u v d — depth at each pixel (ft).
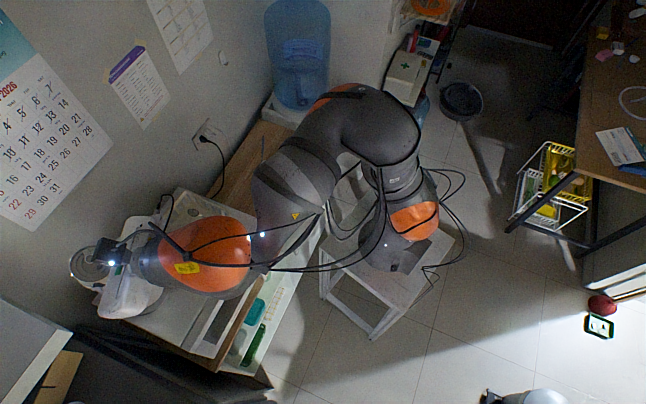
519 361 6.434
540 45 10.632
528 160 7.905
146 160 3.636
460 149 8.795
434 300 6.956
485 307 6.901
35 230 2.752
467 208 7.977
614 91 6.130
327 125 2.141
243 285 2.048
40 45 2.312
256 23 4.659
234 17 4.164
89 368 2.784
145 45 3.100
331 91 2.279
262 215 2.043
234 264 1.743
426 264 4.356
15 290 2.775
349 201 8.028
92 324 3.762
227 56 4.314
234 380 6.019
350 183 8.265
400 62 5.981
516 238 7.630
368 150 2.090
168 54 3.395
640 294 6.002
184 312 3.225
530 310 6.884
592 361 6.449
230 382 5.386
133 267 2.082
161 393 2.705
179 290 3.323
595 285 6.873
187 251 1.750
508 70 10.225
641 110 5.918
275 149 5.209
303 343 6.538
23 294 2.855
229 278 1.836
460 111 8.667
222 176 4.966
